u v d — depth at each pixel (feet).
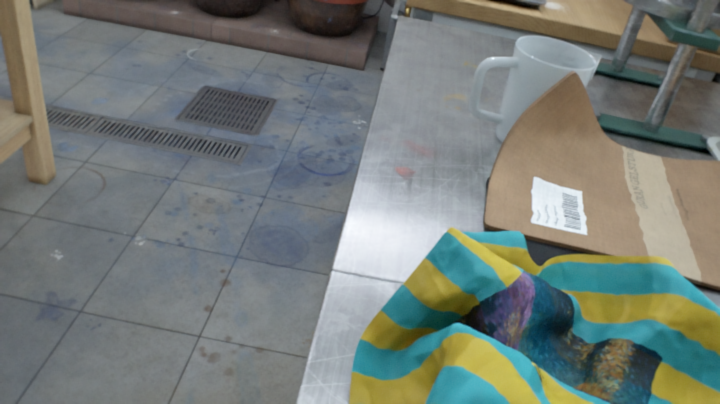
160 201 5.975
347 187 6.755
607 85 2.878
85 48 8.478
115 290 4.926
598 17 3.761
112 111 7.207
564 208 1.845
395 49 2.768
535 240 1.701
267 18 9.820
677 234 1.839
